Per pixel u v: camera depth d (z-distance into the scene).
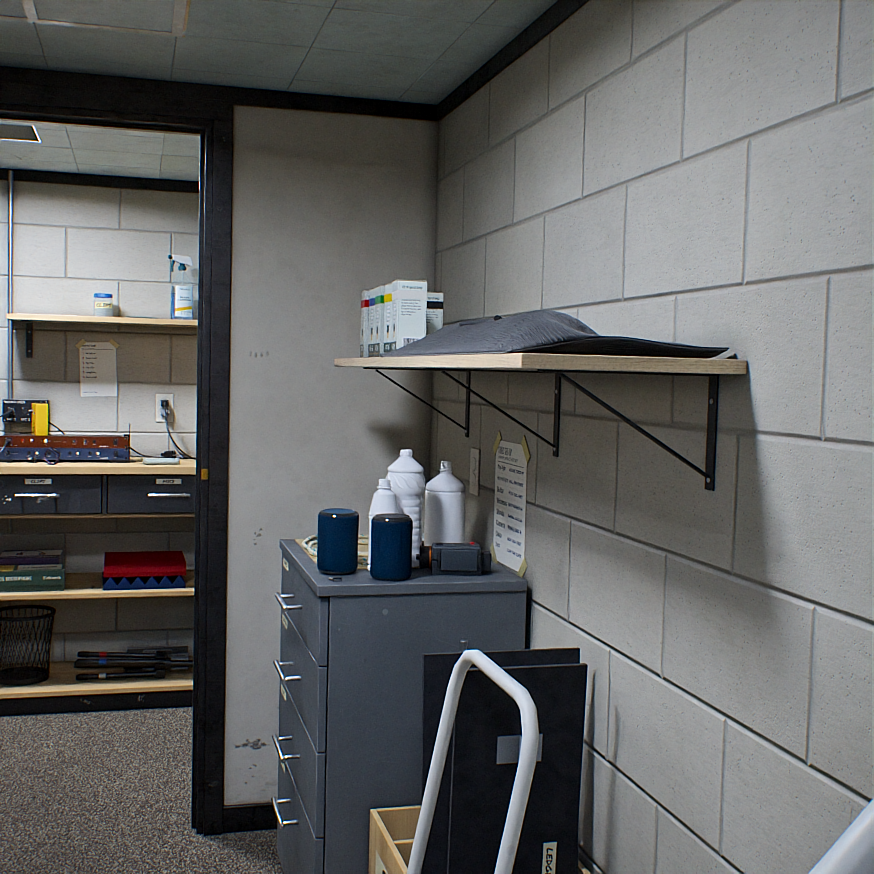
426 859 1.968
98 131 3.644
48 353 4.475
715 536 1.639
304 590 2.476
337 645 2.282
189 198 4.577
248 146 3.043
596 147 2.079
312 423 3.136
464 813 1.905
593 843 2.061
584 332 1.670
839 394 1.354
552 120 2.301
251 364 3.082
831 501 1.367
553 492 2.275
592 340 1.543
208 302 3.042
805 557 1.419
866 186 1.307
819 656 1.388
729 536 1.601
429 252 3.192
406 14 2.371
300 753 2.511
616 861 1.963
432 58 2.696
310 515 3.151
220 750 3.110
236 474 3.090
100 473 4.117
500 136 2.630
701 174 1.690
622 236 1.963
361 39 2.558
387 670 2.313
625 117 1.956
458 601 2.343
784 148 1.474
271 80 2.943
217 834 3.123
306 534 3.151
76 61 2.808
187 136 3.687
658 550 1.817
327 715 2.288
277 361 3.100
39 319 4.223
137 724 4.067
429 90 3.004
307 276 3.107
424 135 3.167
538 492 2.360
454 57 2.685
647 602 1.854
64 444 4.216
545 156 2.338
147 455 4.557
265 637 3.139
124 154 4.033
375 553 2.332
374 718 2.312
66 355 4.493
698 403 1.693
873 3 1.298
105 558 4.322
